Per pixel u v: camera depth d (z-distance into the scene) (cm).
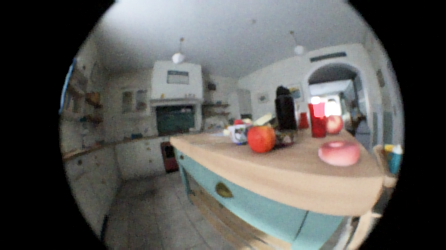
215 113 339.5
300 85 247.6
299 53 142.3
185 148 54.0
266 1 72.4
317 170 11.0
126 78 171.5
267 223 20.3
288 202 12.9
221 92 382.5
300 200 11.4
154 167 187.2
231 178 24.0
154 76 196.1
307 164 13.7
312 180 10.3
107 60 82.5
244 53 242.5
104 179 60.5
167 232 57.7
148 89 198.9
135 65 169.2
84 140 48.5
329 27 77.2
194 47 190.9
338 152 9.8
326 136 28.5
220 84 380.0
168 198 118.6
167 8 62.3
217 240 58.1
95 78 65.3
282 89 38.3
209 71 329.3
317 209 8.9
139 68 190.3
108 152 96.2
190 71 259.0
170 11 71.4
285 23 118.2
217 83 369.6
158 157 195.2
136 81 194.8
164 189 141.7
